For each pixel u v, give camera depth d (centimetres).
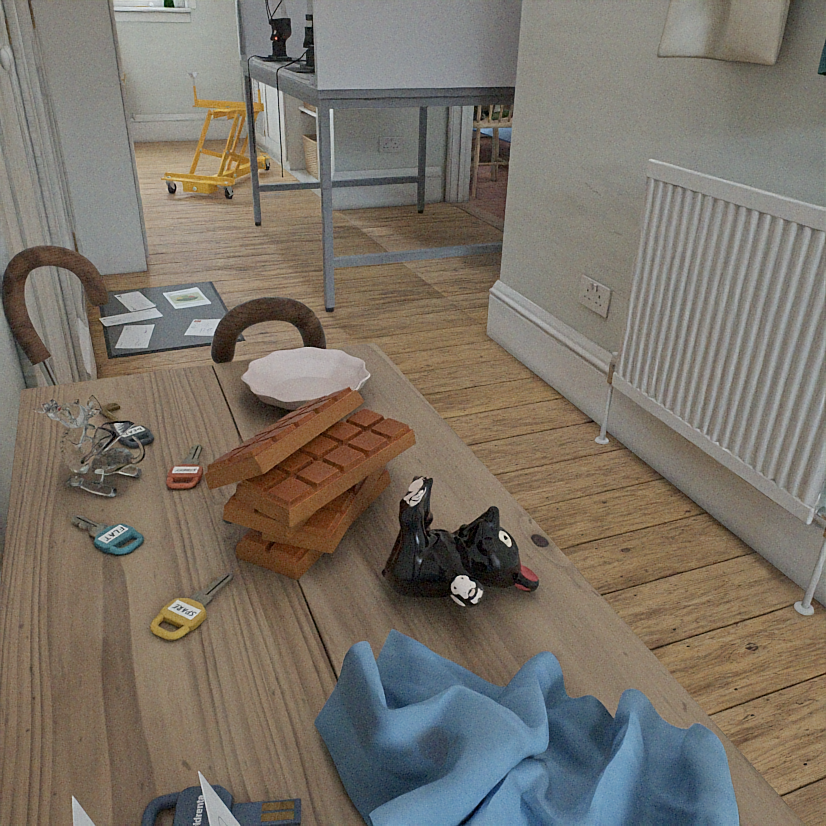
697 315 174.4
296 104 546.5
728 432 171.1
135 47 628.8
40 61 285.9
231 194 479.6
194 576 47.3
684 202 172.6
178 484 55.4
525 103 246.3
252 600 45.5
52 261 88.0
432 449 61.4
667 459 204.1
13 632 42.9
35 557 48.6
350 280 346.6
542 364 257.5
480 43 282.2
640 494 199.1
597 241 222.0
